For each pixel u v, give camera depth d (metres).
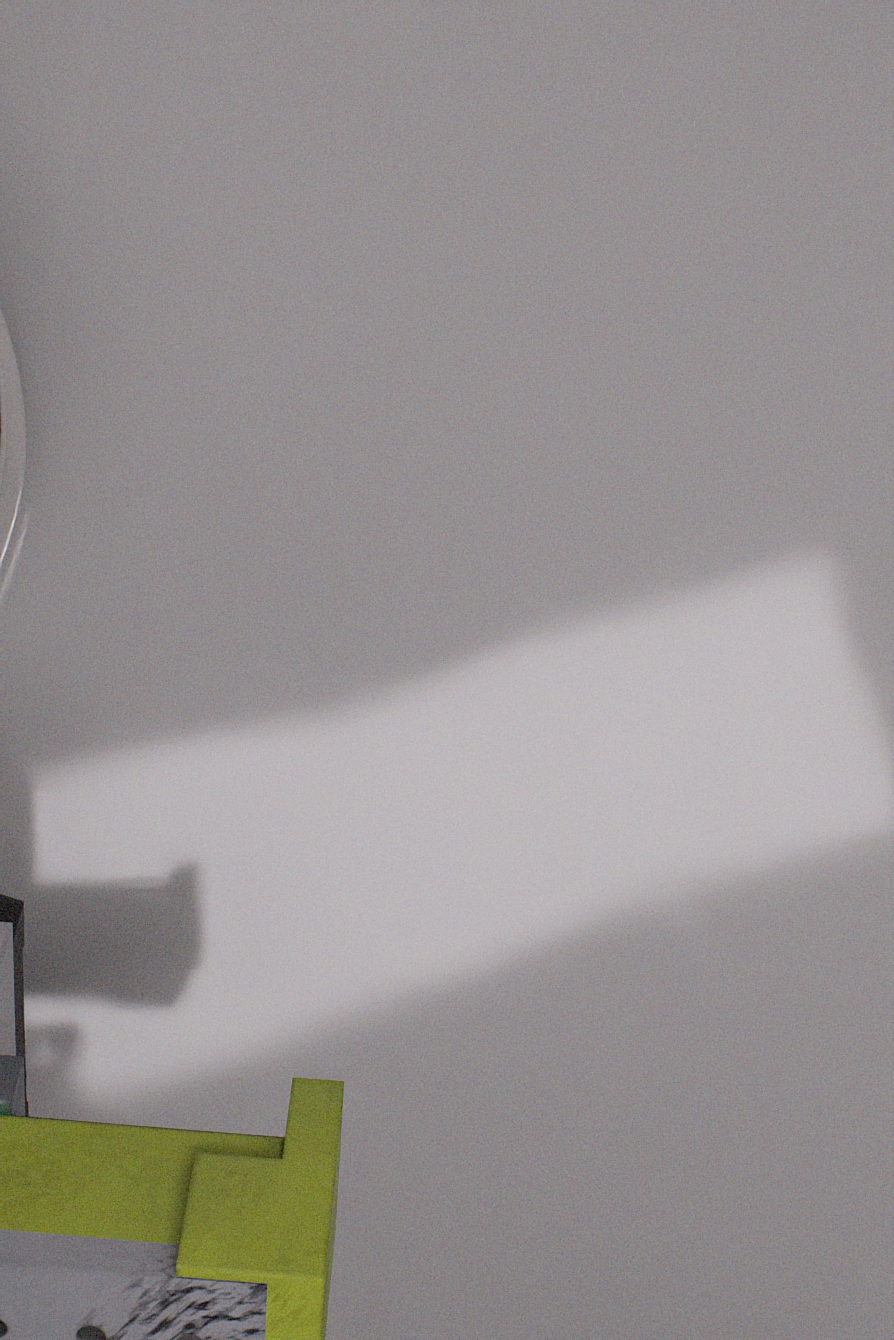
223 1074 0.419
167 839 0.418
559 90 0.426
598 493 0.427
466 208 0.424
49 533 0.415
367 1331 0.423
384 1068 0.423
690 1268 0.431
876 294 0.434
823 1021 0.434
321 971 0.421
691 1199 0.431
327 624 0.421
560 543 0.427
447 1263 0.425
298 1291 0.258
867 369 0.434
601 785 0.428
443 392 0.424
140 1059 0.417
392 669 0.423
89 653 0.416
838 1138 0.434
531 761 0.426
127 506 0.417
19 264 0.414
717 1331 0.431
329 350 0.421
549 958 0.427
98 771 0.416
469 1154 0.425
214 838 0.419
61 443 0.415
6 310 0.414
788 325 0.432
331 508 0.421
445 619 0.424
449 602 0.424
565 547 0.427
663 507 0.429
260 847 0.420
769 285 0.431
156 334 0.417
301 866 0.421
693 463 0.430
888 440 0.435
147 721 0.417
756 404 0.431
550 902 0.427
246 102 0.419
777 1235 0.433
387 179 0.422
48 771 0.415
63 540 0.415
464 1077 0.425
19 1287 0.259
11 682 0.414
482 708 0.425
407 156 0.423
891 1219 0.436
